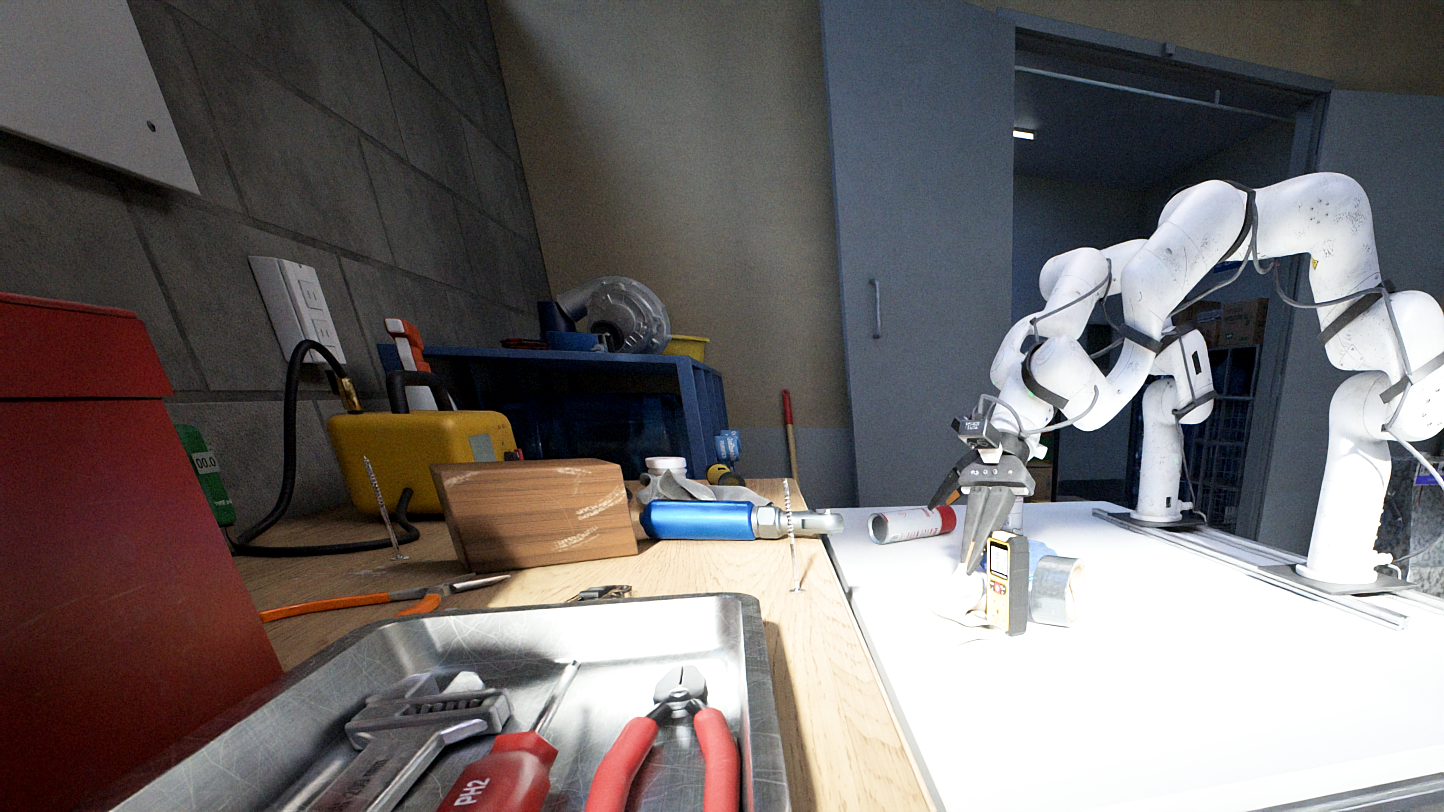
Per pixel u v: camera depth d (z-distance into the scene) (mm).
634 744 293
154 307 686
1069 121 4767
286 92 936
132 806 207
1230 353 4735
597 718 342
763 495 1118
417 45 1368
